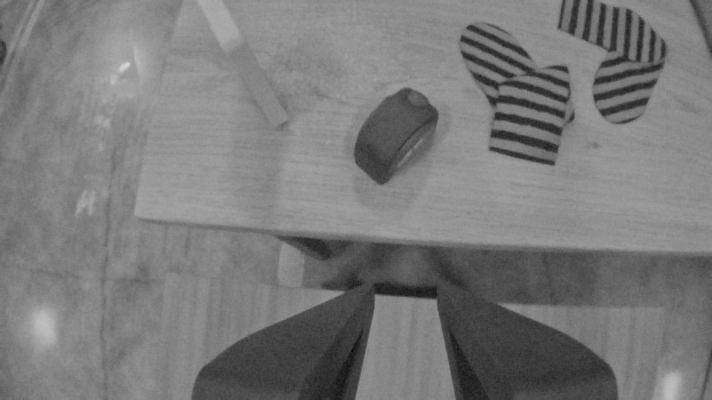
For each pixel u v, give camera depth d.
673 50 0.390
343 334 0.100
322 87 0.399
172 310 0.372
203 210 0.382
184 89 0.409
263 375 0.072
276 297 0.370
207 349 0.363
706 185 0.357
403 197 0.374
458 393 0.110
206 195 0.385
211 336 0.365
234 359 0.078
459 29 0.405
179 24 0.427
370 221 0.371
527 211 0.365
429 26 0.407
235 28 0.255
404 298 0.364
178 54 0.418
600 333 0.345
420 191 0.374
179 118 0.403
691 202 0.355
